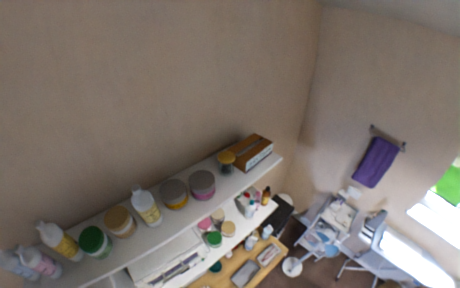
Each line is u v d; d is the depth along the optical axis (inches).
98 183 19.09
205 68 23.06
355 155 47.80
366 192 47.56
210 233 30.77
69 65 11.35
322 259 61.84
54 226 11.63
